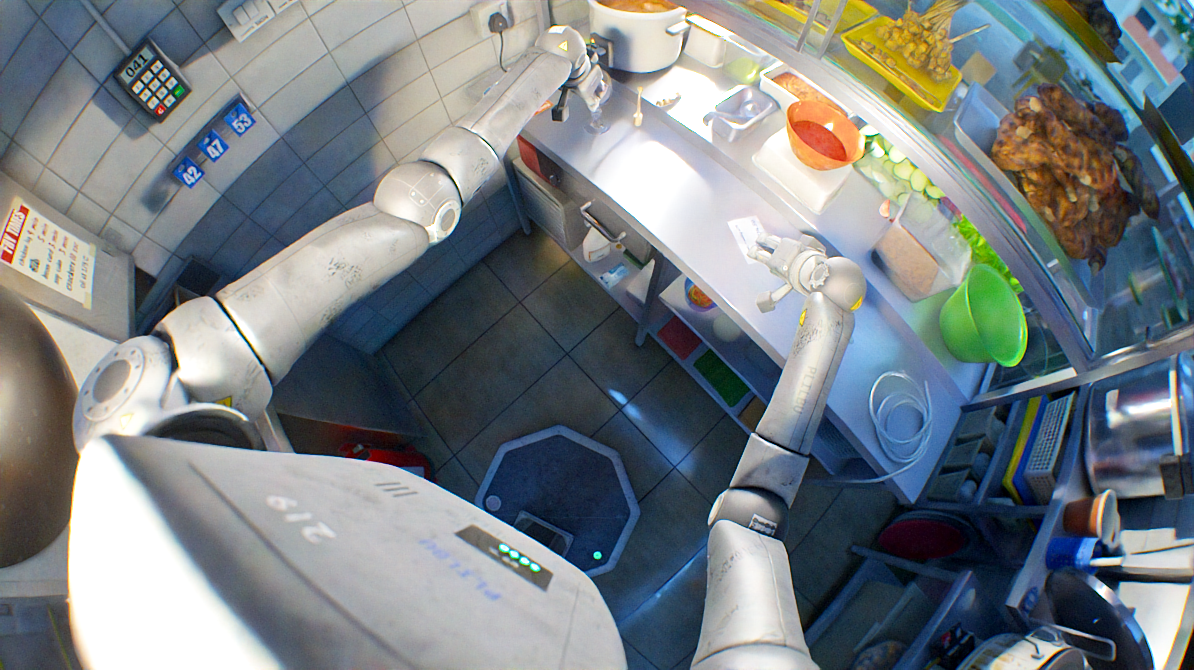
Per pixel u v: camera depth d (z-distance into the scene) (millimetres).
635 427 1414
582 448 1144
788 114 650
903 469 593
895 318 675
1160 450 267
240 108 475
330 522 137
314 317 256
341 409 923
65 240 242
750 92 769
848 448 924
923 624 778
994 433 1019
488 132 387
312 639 69
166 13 229
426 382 1468
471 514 266
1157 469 268
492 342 1516
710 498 1330
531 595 185
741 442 1390
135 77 248
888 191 735
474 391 1457
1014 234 372
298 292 240
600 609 229
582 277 1595
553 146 829
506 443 1155
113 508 57
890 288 676
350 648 76
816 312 408
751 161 767
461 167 369
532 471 1124
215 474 107
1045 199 346
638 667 1133
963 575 656
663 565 1259
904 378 659
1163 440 262
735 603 241
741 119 806
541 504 1094
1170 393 261
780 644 187
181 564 59
